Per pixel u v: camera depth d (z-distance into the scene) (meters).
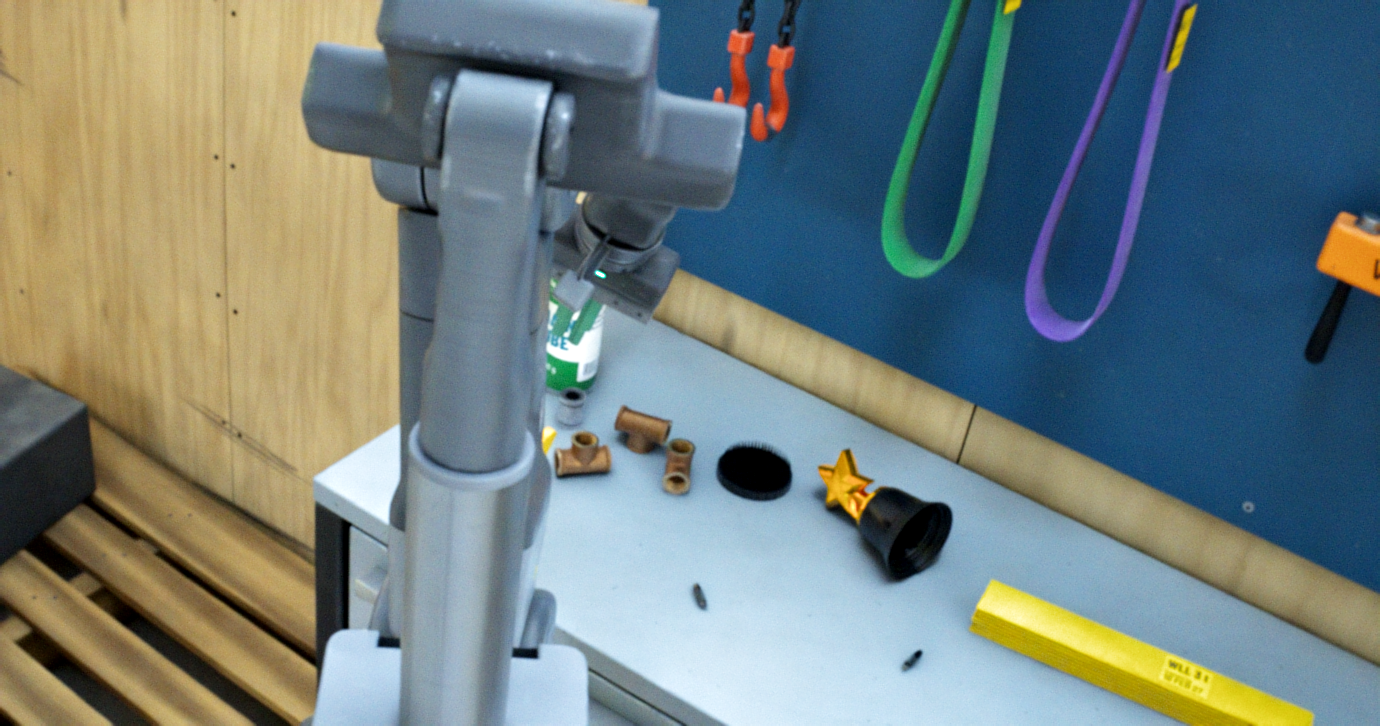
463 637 0.642
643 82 0.535
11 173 2.540
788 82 1.569
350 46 0.593
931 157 1.511
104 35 2.223
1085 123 1.402
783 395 1.710
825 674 1.338
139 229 2.374
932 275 1.568
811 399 1.711
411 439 0.609
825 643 1.373
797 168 1.607
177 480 2.549
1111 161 1.403
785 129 1.595
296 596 2.360
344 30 1.924
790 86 1.569
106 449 2.587
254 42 2.032
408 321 0.775
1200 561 1.540
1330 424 1.382
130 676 2.155
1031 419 1.571
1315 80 1.260
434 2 0.525
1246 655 1.438
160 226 2.337
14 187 2.552
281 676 2.210
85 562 2.340
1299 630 1.482
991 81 1.372
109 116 2.299
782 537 1.494
